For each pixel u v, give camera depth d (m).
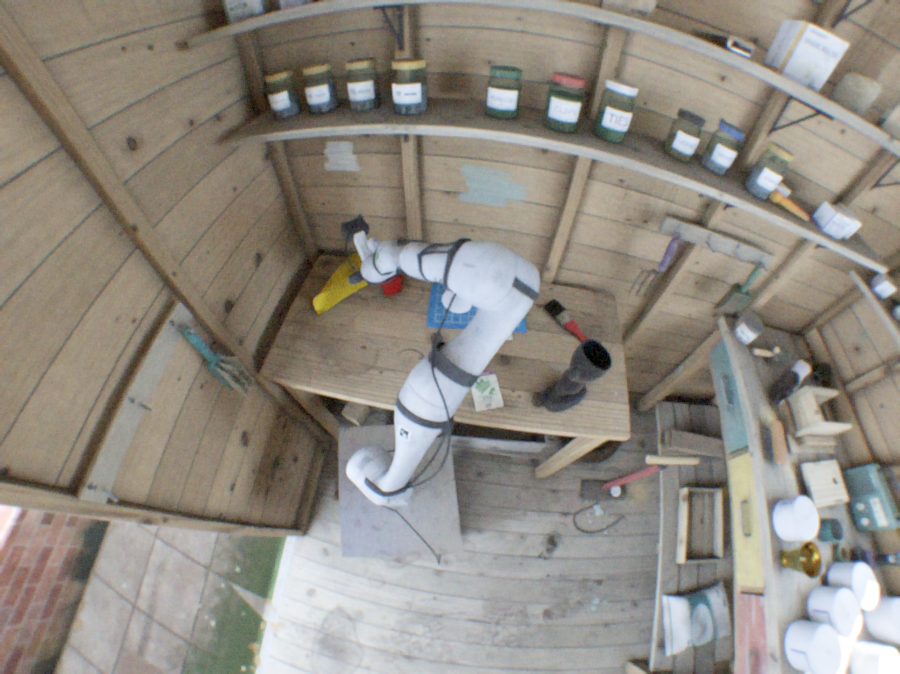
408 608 1.146
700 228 0.739
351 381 0.885
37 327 0.277
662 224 0.776
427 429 0.491
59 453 0.311
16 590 0.587
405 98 0.523
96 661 0.713
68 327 0.332
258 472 1.015
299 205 1.009
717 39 0.284
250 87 0.627
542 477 1.494
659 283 1.030
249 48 0.532
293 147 0.833
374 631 1.069
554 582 1.208
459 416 0.836
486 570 1.259
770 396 0.782
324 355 0.928
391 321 0.998
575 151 0.508
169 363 0.598
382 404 0.858
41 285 0.277
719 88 0.462
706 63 0.431
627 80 0.532
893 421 0.525
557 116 0.502
